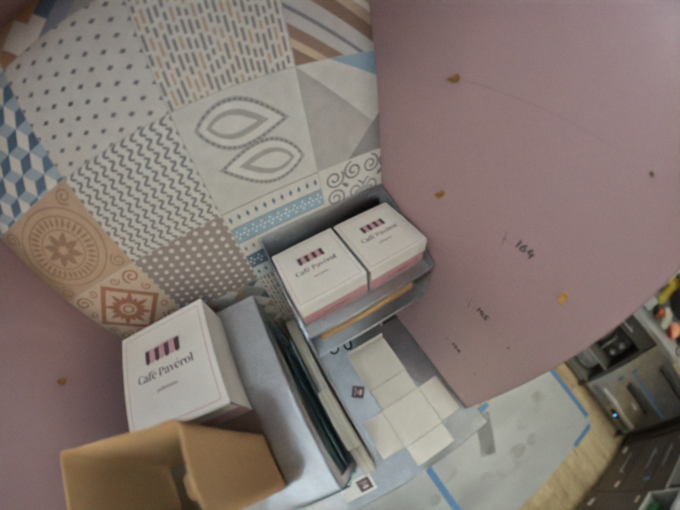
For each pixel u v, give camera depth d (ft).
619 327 2.842
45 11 0.332
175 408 0.977
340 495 1.696
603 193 0.495
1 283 0.653
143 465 0.806
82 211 0.974
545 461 3.064
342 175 1.670
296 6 0.872
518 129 0.714
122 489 0.585
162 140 1.016
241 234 1.596
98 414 0.980
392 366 2.491
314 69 1.131
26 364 0.650
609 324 0.568
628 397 2.333
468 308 1.502
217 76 0.955
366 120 1.470
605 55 0.288
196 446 0.564
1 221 0.676
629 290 0.468
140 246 1.284
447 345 1.971
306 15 0.920
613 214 0.480
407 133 1.330
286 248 1.844
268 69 1.038
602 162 0.461
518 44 0.524
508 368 1.274
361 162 1.670
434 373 2.352
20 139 0.580
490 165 0.921
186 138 1.072
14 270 0.776
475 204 1.109
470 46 0.692
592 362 3.644
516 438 3.694
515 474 3.155
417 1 0.743
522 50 0.525
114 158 0.934
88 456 0.541
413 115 1.208
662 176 0.275
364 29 1.069
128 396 1.021
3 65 0.333
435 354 2.275
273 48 0.977
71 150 0.783
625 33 0.192
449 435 1.887
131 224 1.178
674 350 1.415
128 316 1.527
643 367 2.053
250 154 1.291
